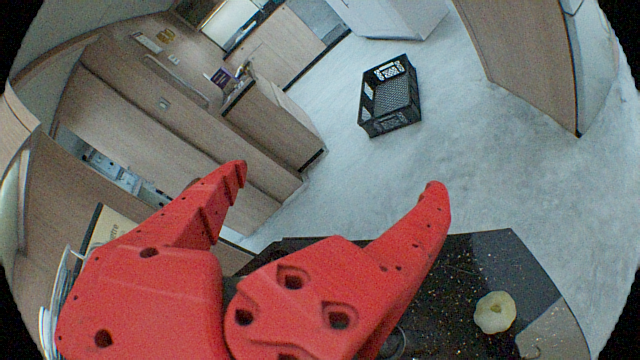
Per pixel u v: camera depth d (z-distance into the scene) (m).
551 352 0.168
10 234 0.206
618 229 0.590
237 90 1.748
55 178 0.508
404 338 0.243
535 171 1.039
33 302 0.239
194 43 2.523
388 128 1.875
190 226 0.074
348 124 2.221
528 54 0.902
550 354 0.168
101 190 0.652
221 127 1.737
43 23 0.413
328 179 2.037
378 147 1.858
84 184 0.602
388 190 1.618
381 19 2.164
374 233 1.527
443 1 2.035
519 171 1.102
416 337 0.271
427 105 1.738
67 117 1.267
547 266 0.817
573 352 0.143
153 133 1.577
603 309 0.495
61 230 0.454
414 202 1.455
